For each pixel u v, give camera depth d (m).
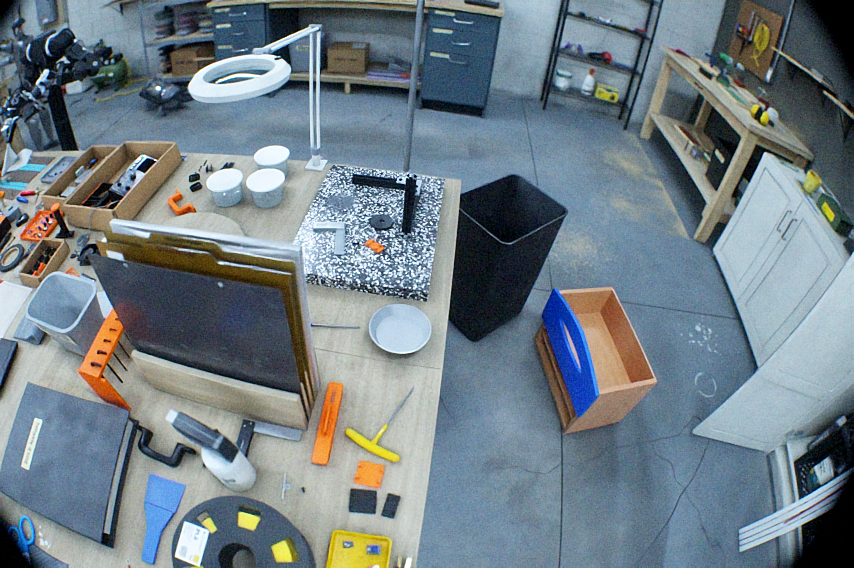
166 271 0.466
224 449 0.464
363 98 3.270
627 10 2.826
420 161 2.648
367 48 3.234
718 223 2.564
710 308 1.970
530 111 3.377
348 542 0.537
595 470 1.363
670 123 3.065
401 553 0.535
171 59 3.220
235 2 2.593
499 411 1.530
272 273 0.479
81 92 3.558
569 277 2.045
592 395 1.261
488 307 1.570
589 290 1.565
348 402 0.710
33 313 0.614
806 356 0.961
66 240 0.913
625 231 2.352
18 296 0.759
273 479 0.598
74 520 0.430
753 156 2.397
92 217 0.919
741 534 1.079
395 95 3.349
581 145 3.049
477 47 2.751
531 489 1.316
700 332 1.848
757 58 2.159
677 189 2.799
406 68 3.404
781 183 1.587
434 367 0.773
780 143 1.721
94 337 0.670
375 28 3.334
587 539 1.174
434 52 2.823
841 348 0.867
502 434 1.464
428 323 0.804
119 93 3.444
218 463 0.496
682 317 1.912
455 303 1.710
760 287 1.744
